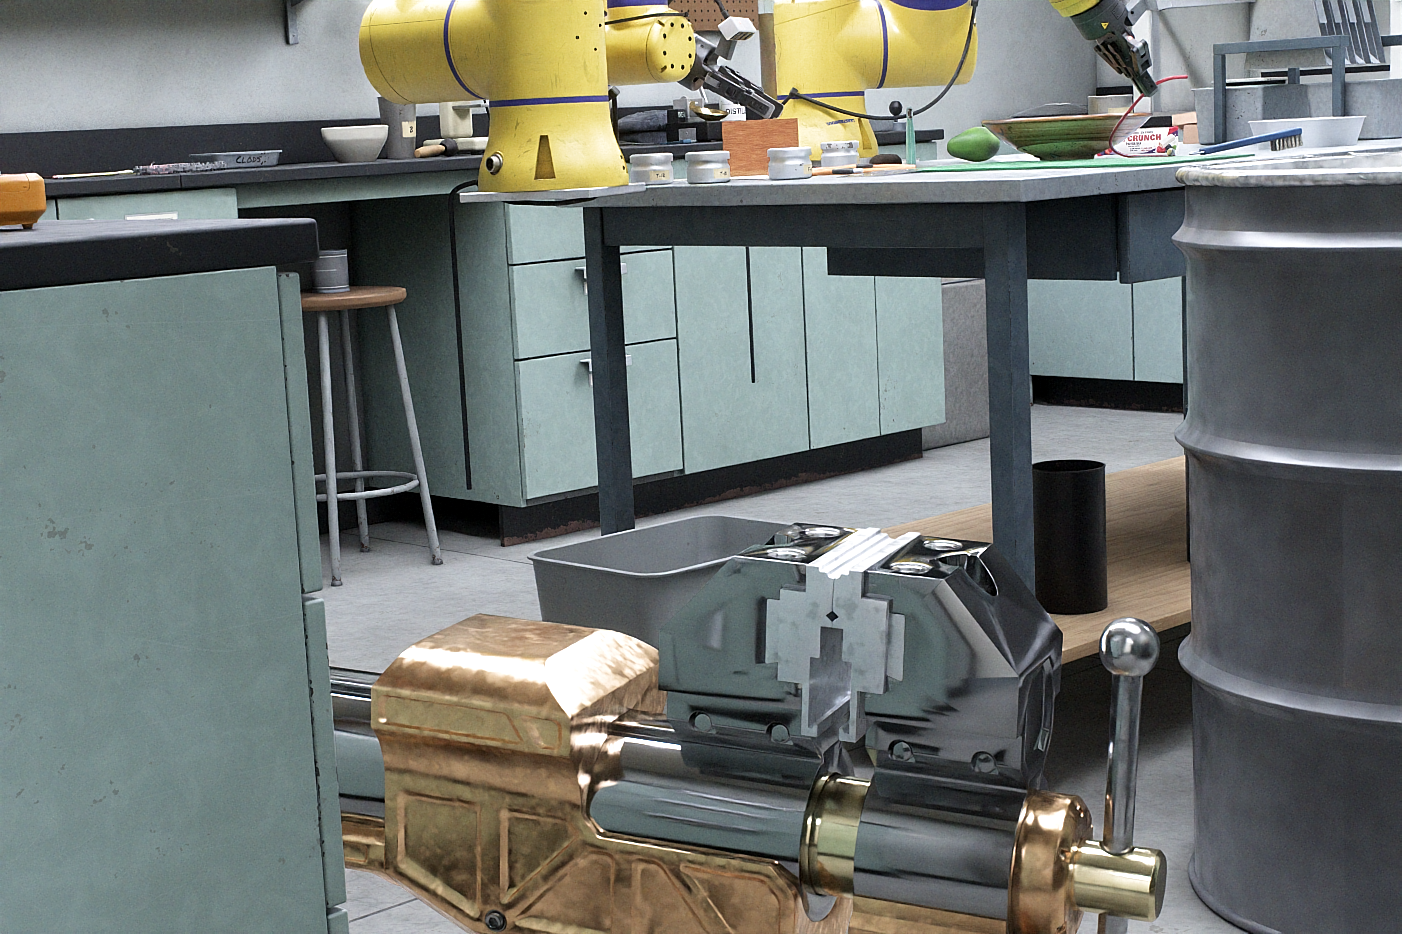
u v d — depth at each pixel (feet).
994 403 9.492
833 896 7.110
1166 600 10.743
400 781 7.221
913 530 12.865
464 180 16.152
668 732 7.072
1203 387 8.353
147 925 4.550
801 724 6.649
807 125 12.957
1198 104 13.618
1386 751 7.824
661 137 18.902
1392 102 12.856
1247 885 8.362
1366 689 7.829
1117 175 9.601
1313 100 13.057
